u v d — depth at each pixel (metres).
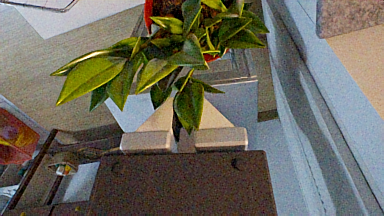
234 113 0.615
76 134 2.030
